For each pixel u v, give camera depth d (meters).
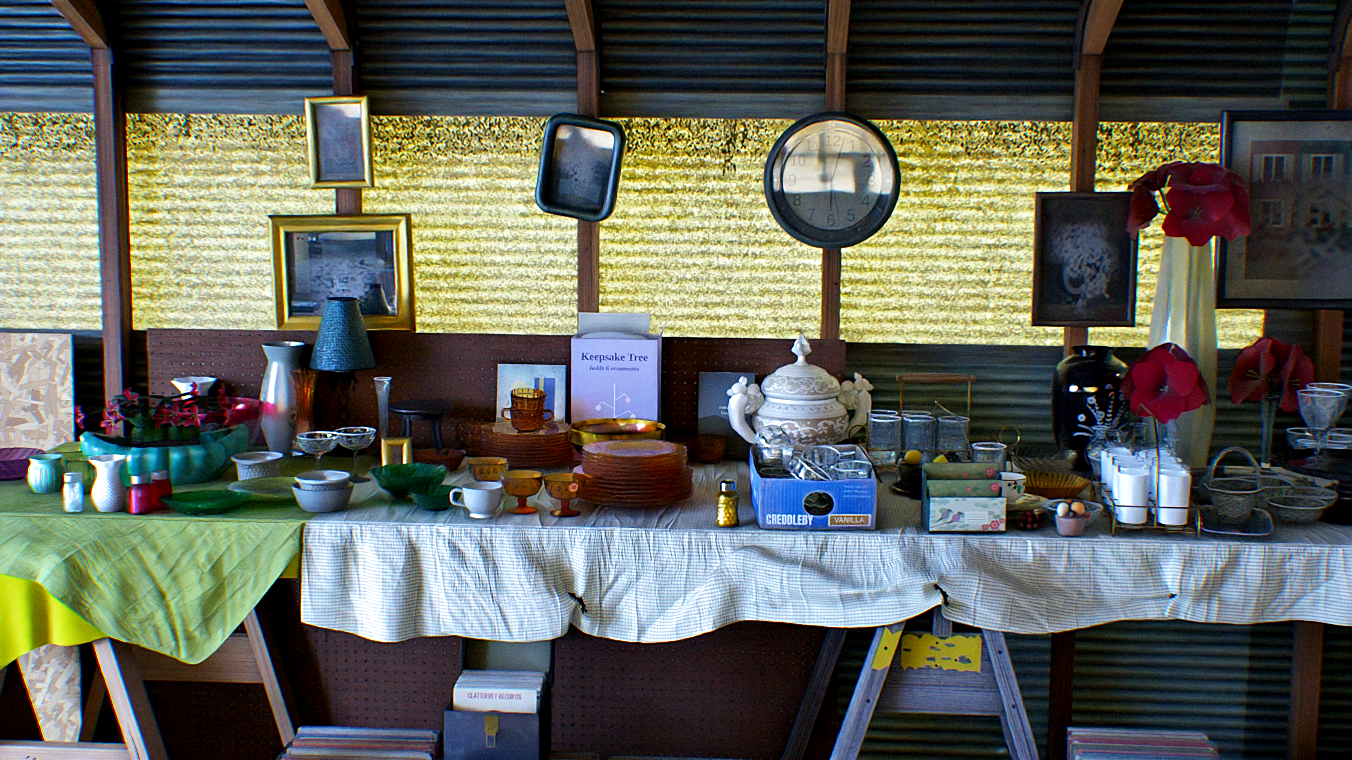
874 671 3.519
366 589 3.668
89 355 4.643
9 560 3.582
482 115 4.478
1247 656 4.550
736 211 4.473
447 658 4.534
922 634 3.530
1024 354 4.474
